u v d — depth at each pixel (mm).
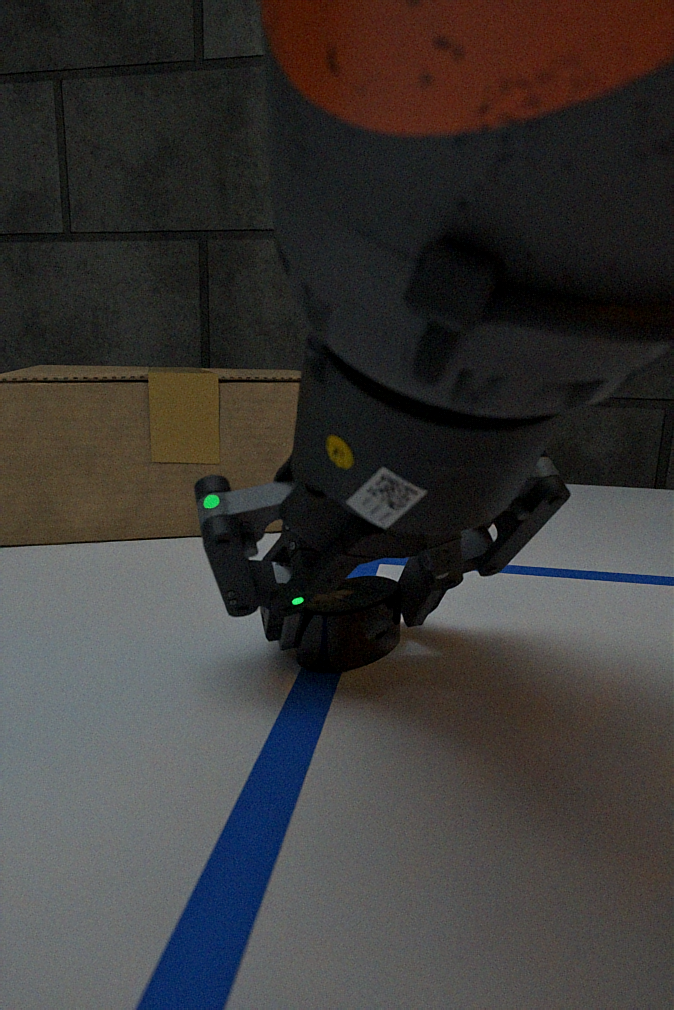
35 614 325
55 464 431
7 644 291
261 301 848
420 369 114
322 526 209
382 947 145
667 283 102
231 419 457
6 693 249
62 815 184
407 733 229
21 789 195
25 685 255
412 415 146
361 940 147
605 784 203
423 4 75
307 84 96
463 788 200
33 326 923
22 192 883
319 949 144
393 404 147
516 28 72
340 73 89
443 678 269
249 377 455
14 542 434
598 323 97
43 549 432
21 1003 131
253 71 789
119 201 858
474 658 288
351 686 261
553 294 96
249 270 842
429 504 168
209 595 356
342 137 96
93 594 353
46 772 203
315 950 144
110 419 435
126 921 150
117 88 827
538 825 185
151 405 439
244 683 261
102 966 139
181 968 139
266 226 825
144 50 810
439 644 301
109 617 323
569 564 427
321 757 214
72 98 842
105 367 576
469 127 83
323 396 162
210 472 461
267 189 815
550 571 411
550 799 196
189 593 358
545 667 281
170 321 879
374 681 265
